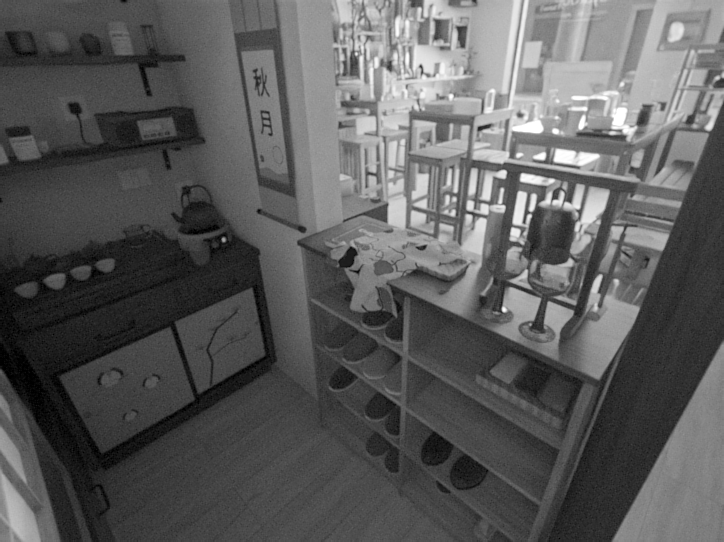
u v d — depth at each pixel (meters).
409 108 4.813
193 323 1.615
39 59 1.218
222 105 1.471
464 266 1.037
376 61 4.059
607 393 0.789
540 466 1.004
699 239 0.592
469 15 5.325
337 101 3.875
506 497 1.143
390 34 4.291
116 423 1.495
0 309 1.473
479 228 3.622
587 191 3.053
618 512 0.874
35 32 1.332
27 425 0.895
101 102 1.526
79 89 1.465
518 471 0.994
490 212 0.987
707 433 1.634
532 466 1.005
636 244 1.413
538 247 0.790
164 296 1.454
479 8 5.231
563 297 0.846
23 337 1.169
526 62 5.273
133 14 1.507
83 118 1.494
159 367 1.547
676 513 1.355
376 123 3.893
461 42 5.220
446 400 1.204
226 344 1.772
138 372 1.491
